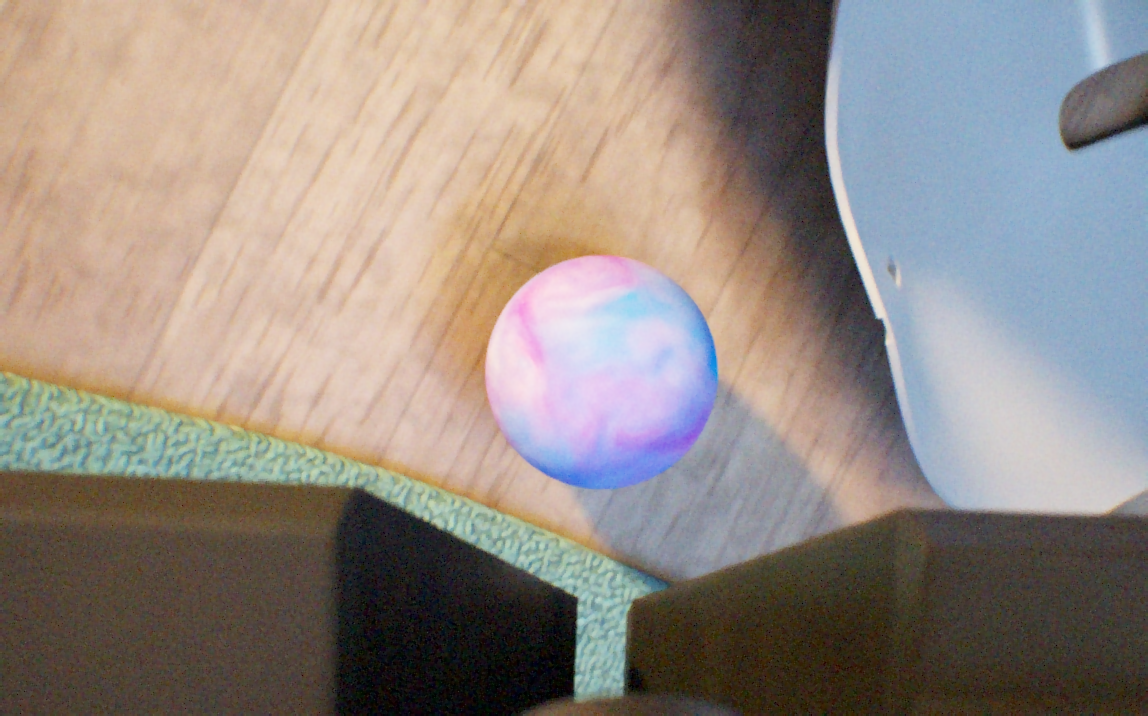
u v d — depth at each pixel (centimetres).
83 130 25.8
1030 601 6.4
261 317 27.8
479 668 9.5
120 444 26.9
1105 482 33.3
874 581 7.3
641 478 27.9
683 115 29.7
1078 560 6.4
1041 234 32.8
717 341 31.3
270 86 26.8
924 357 29.2
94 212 26.3
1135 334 34.2
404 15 27.3
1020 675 6.5
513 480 30.4
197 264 27.1
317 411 28.6
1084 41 32.0
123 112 26.0
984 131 31.4
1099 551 6.4
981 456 30.5
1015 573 6.4
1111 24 32.0
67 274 26.4
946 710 6.5
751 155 30.5
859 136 28.3
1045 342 32.4
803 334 31.9
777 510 32.9
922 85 30.3
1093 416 33.2
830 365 32.4
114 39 25.6
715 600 10.1
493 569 9.7
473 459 30.0
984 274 31.2
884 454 33.5
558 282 27.4
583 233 29.6
